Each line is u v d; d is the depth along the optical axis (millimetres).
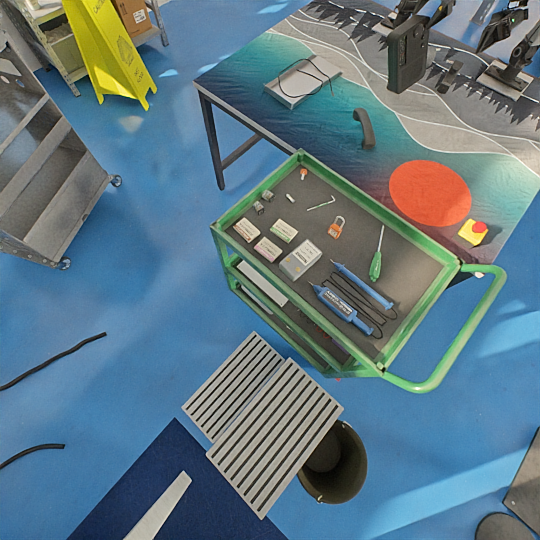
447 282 883
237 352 1430
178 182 2065
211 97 1305
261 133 1259
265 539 1307
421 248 969
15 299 1719
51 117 1495
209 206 1991
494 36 1240
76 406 1505
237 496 1367
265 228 987
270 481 1063
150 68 2531
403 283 917
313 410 1156
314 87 1306
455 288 1787
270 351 1433
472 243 976
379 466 1423
